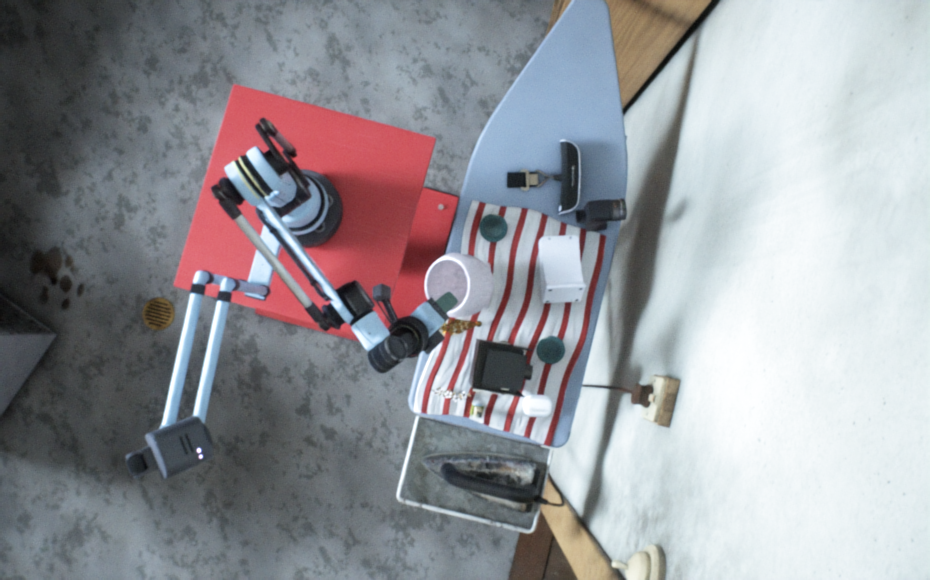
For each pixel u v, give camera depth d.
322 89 2.331
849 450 0.651
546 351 1.439
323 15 2.345
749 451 0.850
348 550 2.252
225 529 2.243
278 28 2.337
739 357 0.947
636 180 1.857
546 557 2.267
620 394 1.492
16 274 2.265
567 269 1.408
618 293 1.742
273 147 0.951
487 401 1.436
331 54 2.338
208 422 2.260
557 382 1.442
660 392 1.151
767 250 0.943
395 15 2.353
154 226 2.288
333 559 2.249
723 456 0.918
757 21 1.206
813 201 0.846
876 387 0.634
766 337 0.882
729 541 0.840
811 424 0.728
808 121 0.912
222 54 2.326
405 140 1.445
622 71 1.924
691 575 0.920
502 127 1.469
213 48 2.327
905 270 0.634
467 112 2.342
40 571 2.216
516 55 2.358
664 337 1.293
